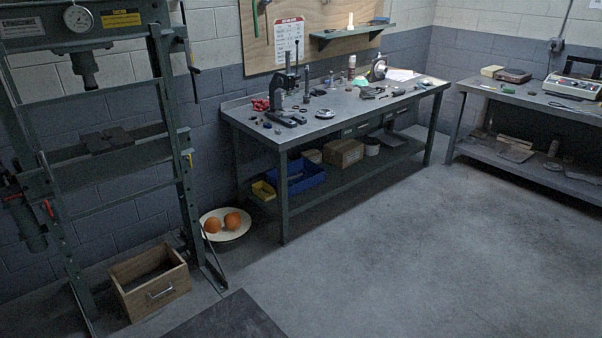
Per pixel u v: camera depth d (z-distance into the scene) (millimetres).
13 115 1607
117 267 2358
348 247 2821
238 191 3179
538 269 2613
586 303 2359
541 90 3255
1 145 2062
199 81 2665
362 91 3041
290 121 2544
